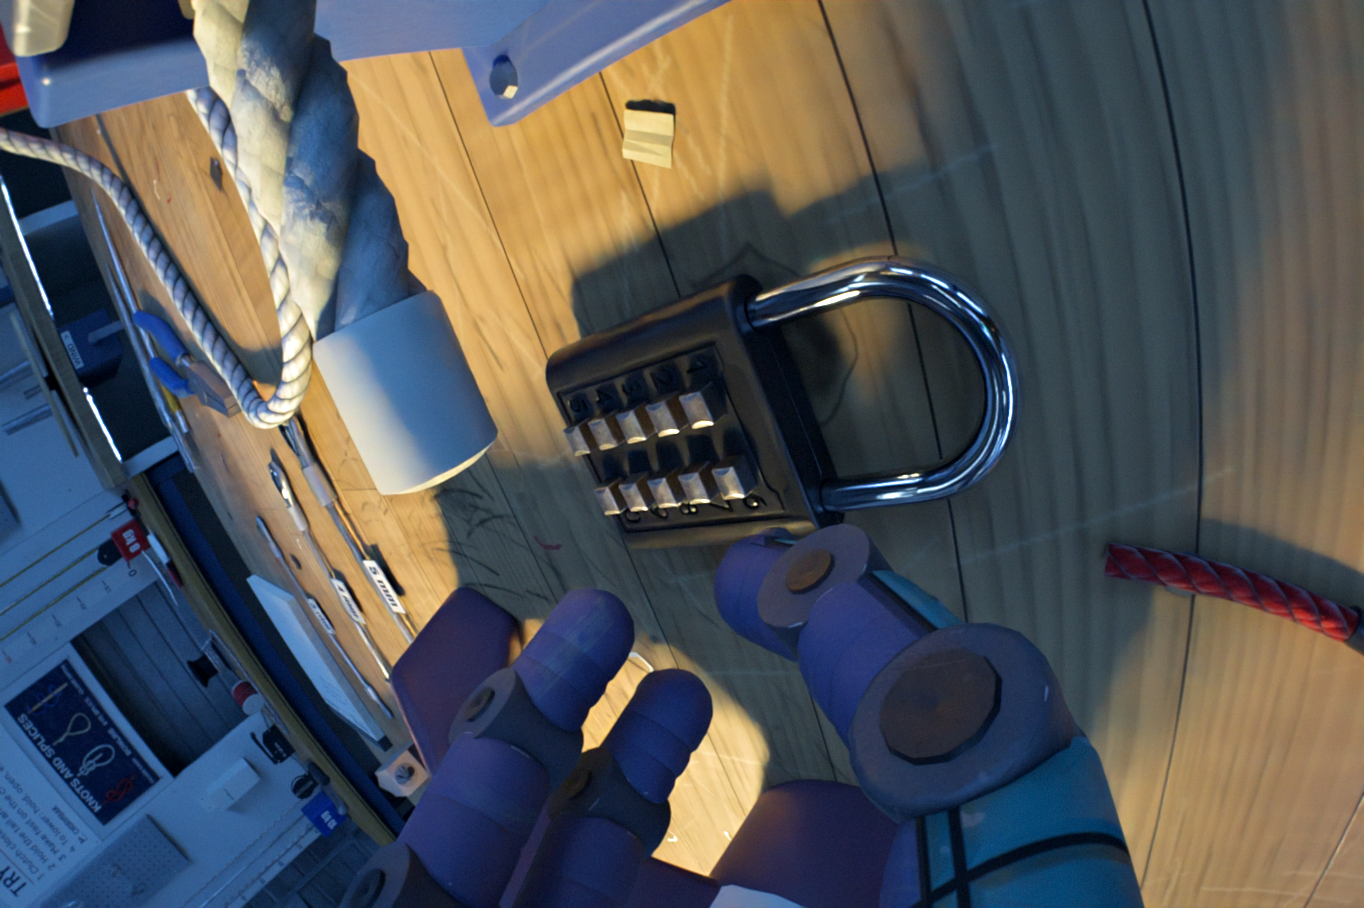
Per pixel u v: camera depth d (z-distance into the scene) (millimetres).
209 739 2025
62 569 1475
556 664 67
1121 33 64
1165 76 63
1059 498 102
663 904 163
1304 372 69
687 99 104
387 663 391
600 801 66
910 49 81
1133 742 115
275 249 196
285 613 486
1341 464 70
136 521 1601
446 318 57
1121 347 85
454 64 127
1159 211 73
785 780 195
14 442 1430
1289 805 97
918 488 106
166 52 56
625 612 73
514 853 56
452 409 55
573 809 67
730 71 97
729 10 91
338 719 2260
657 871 170
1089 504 100
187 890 1711
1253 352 73
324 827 2005
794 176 101
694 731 75
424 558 264
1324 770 89
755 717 185
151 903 1603
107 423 1669
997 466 98
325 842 2344
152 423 1790
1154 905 132
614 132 115
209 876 1783
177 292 286
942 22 76
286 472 326
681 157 111
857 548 55
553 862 61
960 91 80
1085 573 106
